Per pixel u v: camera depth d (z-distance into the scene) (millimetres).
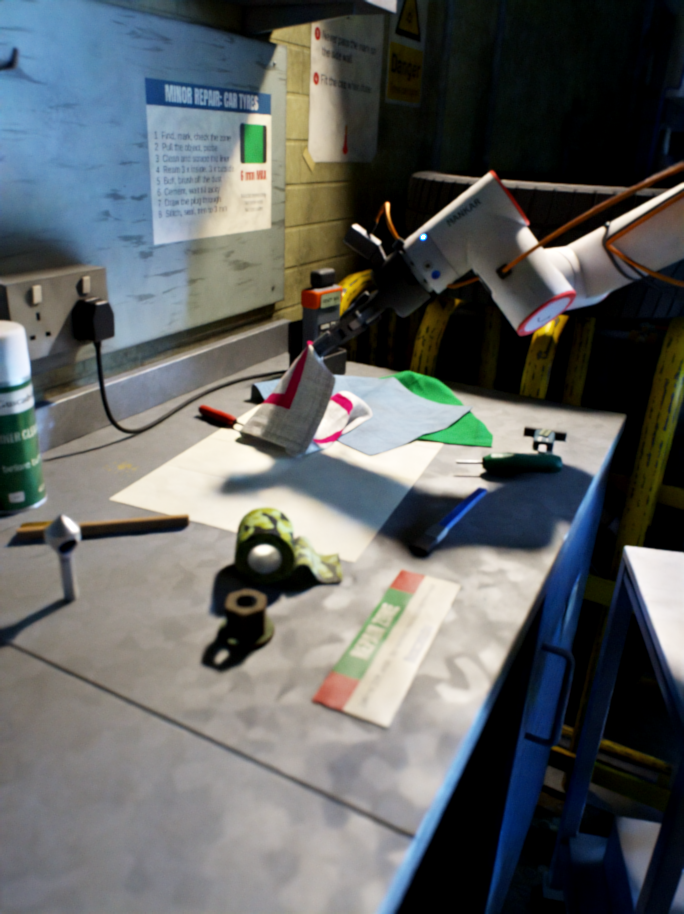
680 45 2220
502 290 851
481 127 2156
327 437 990
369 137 1548
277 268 1313
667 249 811
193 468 895
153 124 966
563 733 1652
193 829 433
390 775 476
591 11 3031
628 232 831
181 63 987
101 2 851
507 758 879
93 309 858
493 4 2019
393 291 902
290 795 458
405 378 1199
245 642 586
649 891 769
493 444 1012
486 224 853
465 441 1008
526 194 1148
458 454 974
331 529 771
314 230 1433
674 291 1189
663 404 1208
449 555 734
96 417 989
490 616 642
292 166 1314
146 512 789
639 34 4121
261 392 1120
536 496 867
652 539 1600
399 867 416
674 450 3234
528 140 2628
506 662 592
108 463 900
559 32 2672
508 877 1192
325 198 1443
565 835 1220
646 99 1937
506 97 2299
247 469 900
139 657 572
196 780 466
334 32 1337
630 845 1095
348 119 1452
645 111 1948
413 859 435
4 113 774
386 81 1557
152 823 435
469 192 871
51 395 939
